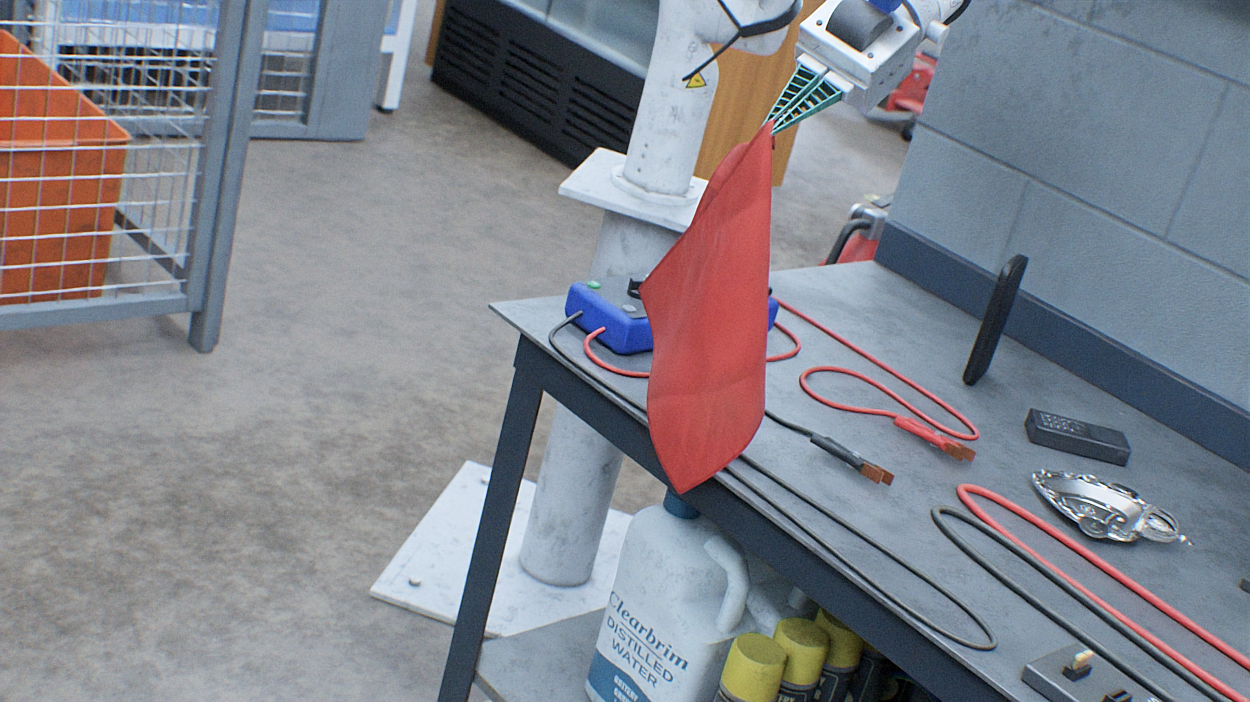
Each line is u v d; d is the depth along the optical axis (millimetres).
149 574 2168
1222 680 1369
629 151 2138
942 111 2105
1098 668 1305
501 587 2326
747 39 2028
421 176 3905
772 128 1418
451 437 2730
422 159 4023
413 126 4251
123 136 2776
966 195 2091
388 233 3511
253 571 2233
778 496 1478
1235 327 1835
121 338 2765
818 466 1556
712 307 1456
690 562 1746
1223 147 1823
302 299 3090
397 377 2887
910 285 2122
